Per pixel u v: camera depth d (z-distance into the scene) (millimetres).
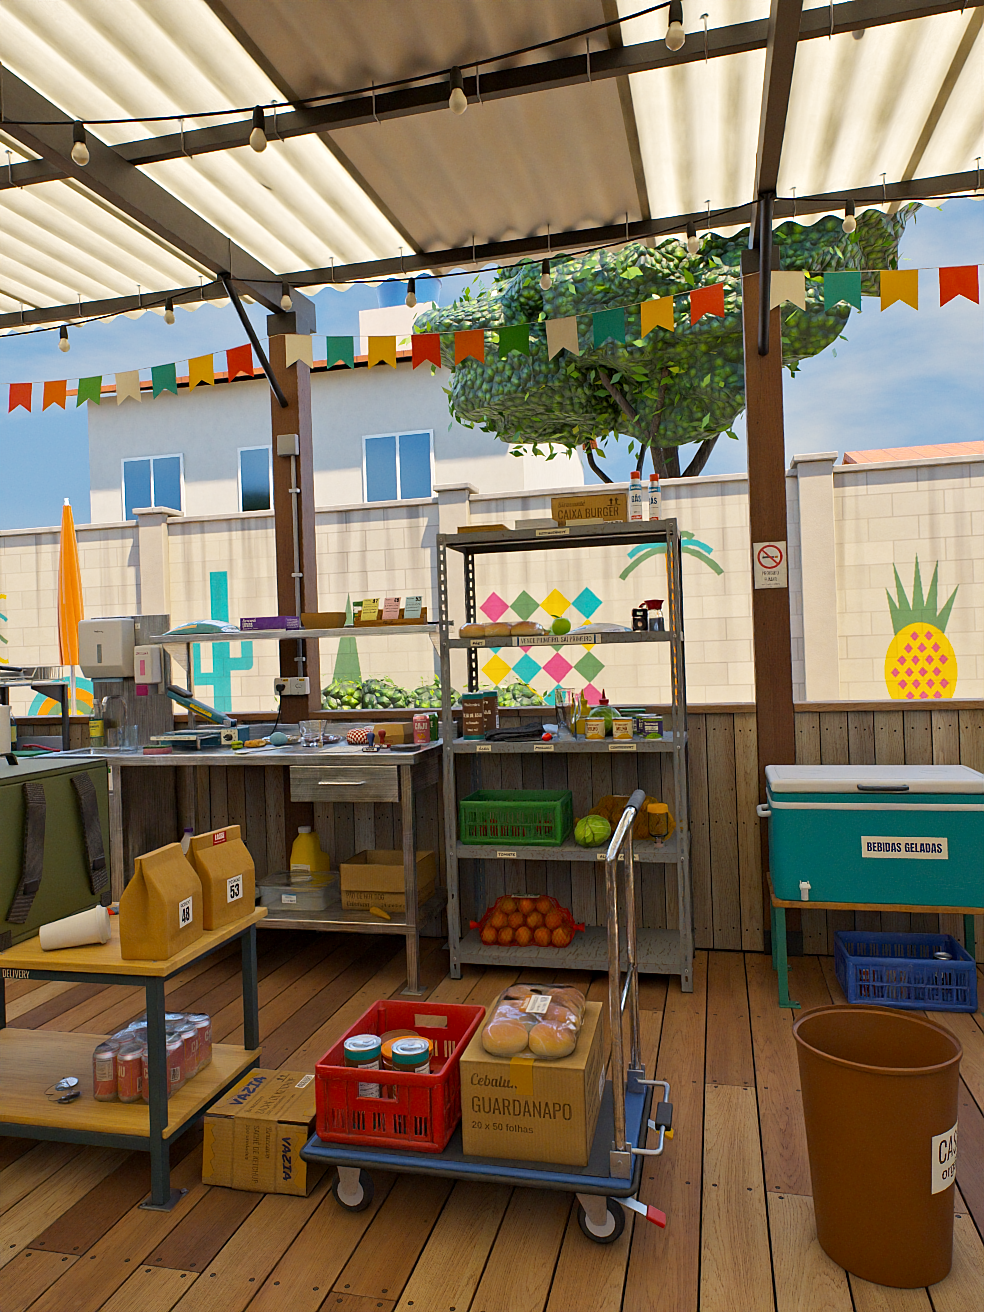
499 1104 1949
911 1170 1733
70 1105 2231
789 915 3620
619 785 3791
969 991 3018
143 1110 2192
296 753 3477
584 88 2868
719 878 3696
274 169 3298
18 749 4426
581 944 3531
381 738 3559
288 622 3891
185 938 2206
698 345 8881
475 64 2185
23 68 2623
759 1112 2422
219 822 4247
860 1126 1753
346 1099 2020
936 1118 1737
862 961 3082
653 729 3349
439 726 3911
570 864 3855
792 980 3358
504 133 3138
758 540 3639
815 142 3259
